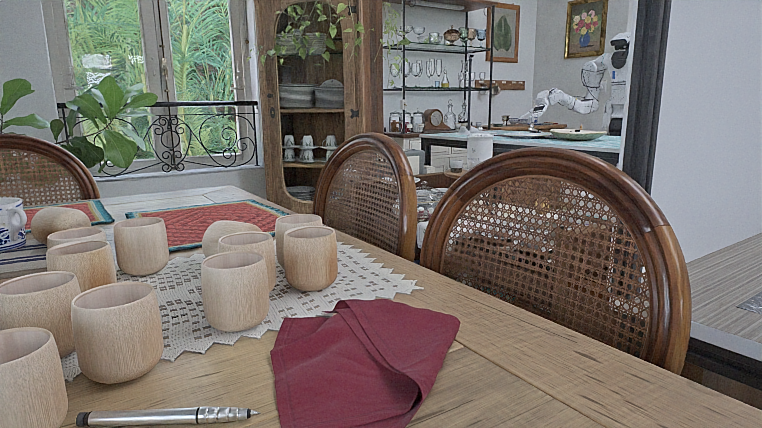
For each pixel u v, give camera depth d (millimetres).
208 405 405
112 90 2471
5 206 836
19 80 2445
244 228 709
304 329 527
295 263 623
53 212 841
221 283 503
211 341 511
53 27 2804
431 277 699
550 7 4614
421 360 443
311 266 621
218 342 512
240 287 507
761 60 895
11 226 845
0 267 763
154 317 440
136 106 2573
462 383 434
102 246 619
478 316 569
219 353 491
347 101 2949
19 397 330
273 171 3196
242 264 567
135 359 424
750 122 915
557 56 4623
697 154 812
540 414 389
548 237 704
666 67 706
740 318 640
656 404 398
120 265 698
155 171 3244
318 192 1286
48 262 565
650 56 632
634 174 678
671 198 786
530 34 4757
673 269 533
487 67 4526
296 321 538
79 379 446
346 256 799
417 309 536
